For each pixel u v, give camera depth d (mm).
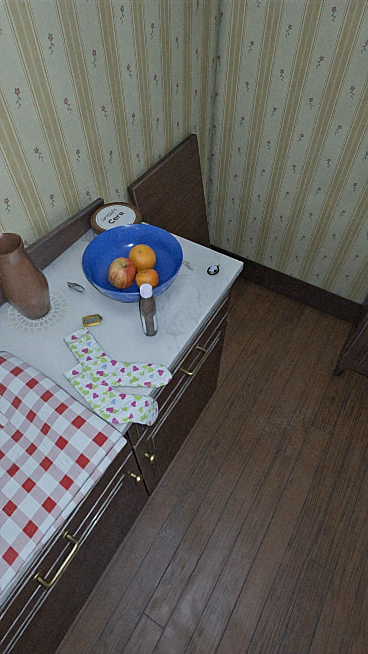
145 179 1344
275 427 1716
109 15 945
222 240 2145
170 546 1437
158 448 1163
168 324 944
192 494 1547
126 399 814
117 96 1089
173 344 908
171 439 1273
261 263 2111
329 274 1916
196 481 1577
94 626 1295
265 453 1646
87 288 1016
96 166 1137
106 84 1033
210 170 1853
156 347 903
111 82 1046
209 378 1397
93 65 968
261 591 1353
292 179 1659
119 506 1051
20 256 800
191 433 1700
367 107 1320
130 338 919
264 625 1296
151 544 1441
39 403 782
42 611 853
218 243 2179
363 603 1333
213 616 1311
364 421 1733
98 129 1079
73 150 1031
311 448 1659
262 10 1283
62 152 1001
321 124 1438
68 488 699
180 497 1540
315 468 1608
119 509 1066
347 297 1959
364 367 1657
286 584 1366
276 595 1346
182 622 1301
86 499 790
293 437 1689
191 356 1037
